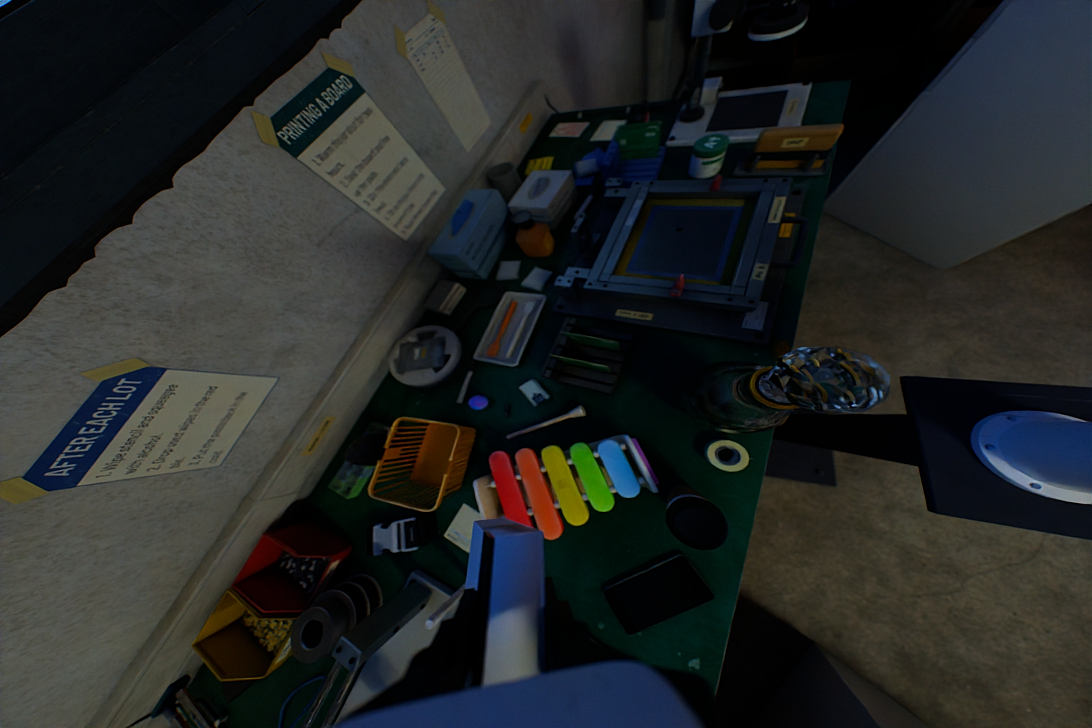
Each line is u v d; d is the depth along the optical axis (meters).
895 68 1.198
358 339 0.533
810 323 1.115
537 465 0.398
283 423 0.474
